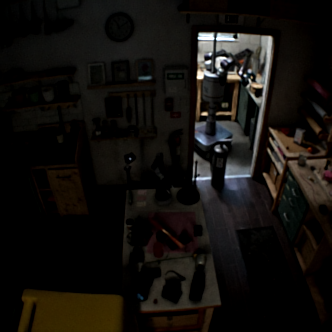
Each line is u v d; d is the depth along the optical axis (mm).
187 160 4078
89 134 3719
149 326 2334
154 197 2773
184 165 4125
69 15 2809
